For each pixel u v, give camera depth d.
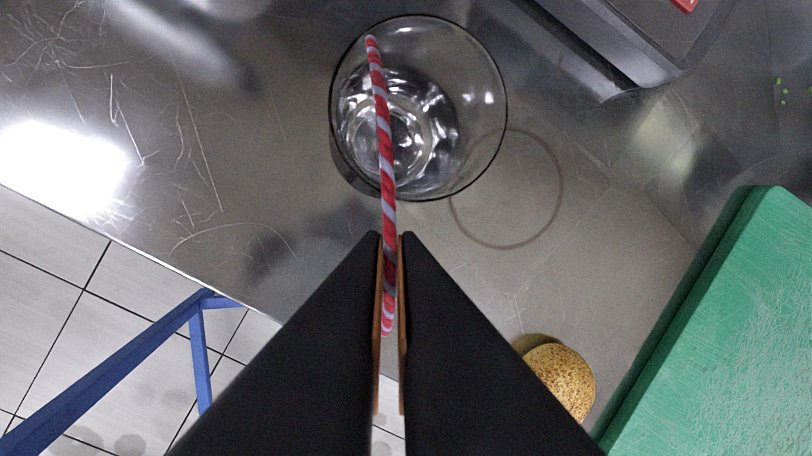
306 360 0.072
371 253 0.109
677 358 0.348
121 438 1.155
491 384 0.068
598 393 0.359
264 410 0.062
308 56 0.289
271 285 0.307
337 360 0.073
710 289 0.344
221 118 0.287
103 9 0.268
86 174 0.279
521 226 0.328
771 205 0.342
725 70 0.336
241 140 0.290
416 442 0.062
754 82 0.341
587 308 0.347
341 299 0.089
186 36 0.277
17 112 0.269
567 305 0.344
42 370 1.102
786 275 0.353
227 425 0.060
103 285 1.095
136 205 0.286
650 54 0.281
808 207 0.347
